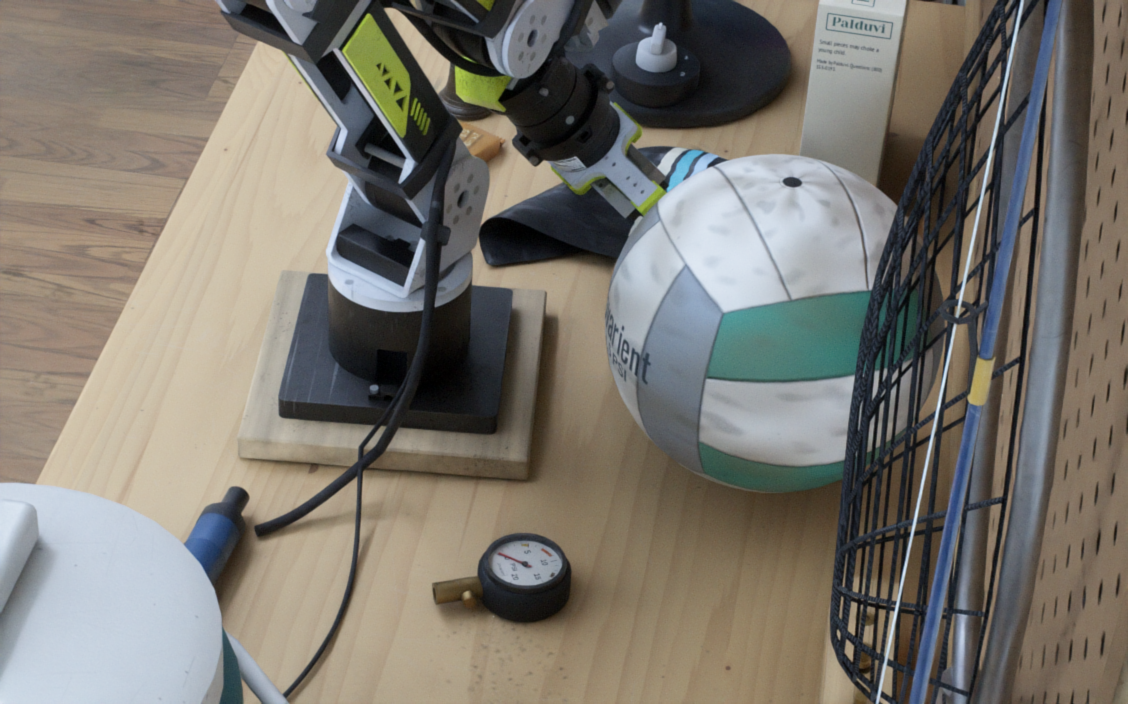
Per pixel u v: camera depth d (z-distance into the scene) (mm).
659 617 1461
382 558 1490
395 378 1577
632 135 1637
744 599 1478
